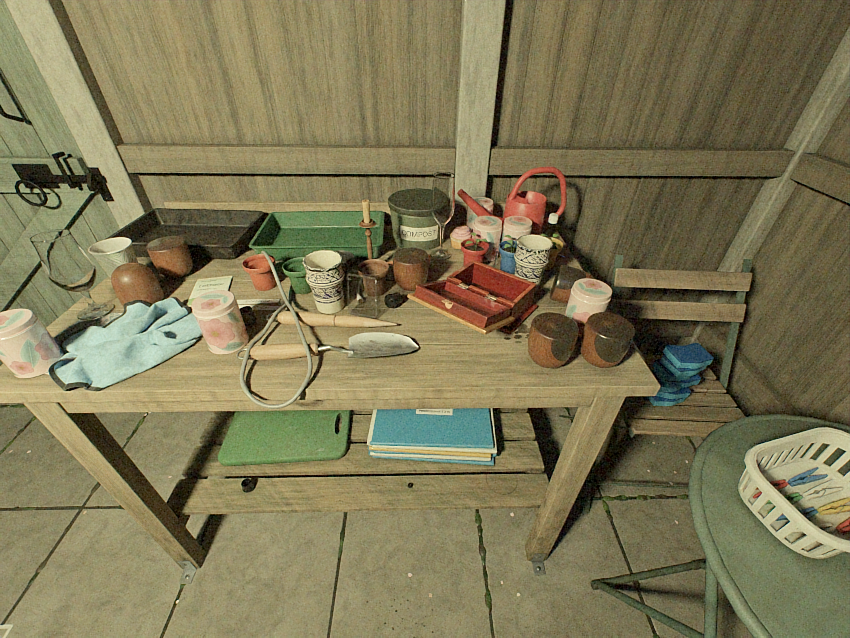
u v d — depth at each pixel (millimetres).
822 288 1134
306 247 991
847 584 564
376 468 1214
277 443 1248
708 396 1178
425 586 1172
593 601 1147
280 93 1069
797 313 1217
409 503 1127
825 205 1128
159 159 1127
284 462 1216
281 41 1001
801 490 673
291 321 797
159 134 1123
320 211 1169
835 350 1106
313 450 1229
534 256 854
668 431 1075
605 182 1246
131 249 866
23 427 1603
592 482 1322
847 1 978
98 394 668
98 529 1288
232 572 1193
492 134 1144
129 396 673
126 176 1144
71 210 1212
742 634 1090
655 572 1190
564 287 838
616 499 1394
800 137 1145
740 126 1156
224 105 1085
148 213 1144
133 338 722
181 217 1176
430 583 1178
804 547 600
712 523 630
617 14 982
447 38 1005
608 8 972
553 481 989
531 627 1096
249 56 1018
